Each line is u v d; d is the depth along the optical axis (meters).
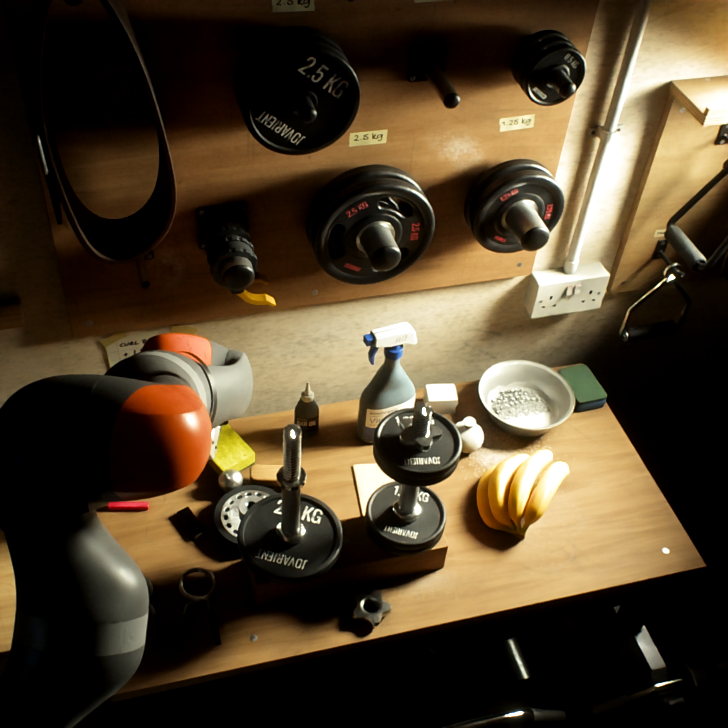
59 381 1.003
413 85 1.442
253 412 1.901
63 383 0.999
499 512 1.649
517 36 1.428
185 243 1.542
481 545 1.657
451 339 1.899
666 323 1.923
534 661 2.324
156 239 1.374
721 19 1.523
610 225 1.787
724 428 2.401
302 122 1.346
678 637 2.514
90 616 0.966
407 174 1.524
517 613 1.591
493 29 1.409
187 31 1.292
